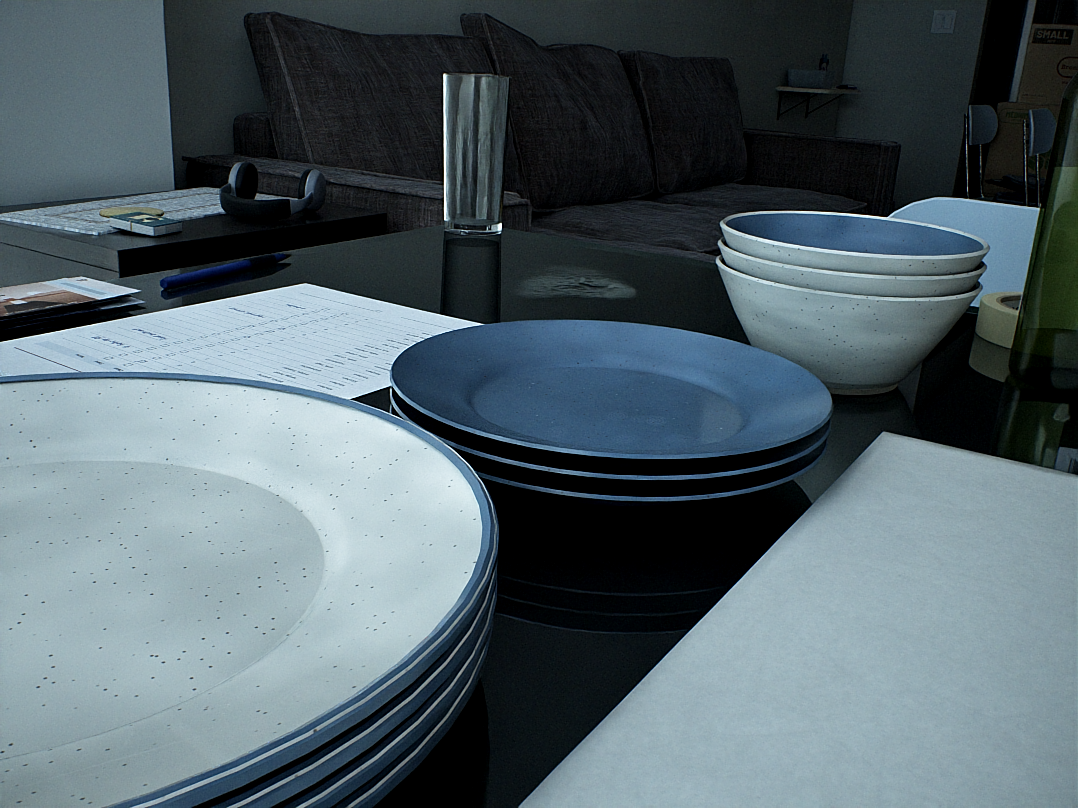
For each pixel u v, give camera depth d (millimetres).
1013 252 1040
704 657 305
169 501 340
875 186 3893
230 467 364
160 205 1809
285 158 2331
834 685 295
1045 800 252
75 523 322
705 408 481
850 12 5691
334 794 211
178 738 211
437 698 242
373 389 551
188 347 608
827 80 5008
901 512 412
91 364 568
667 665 300
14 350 584
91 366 564
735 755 263
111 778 195
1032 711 288
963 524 404
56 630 264
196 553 307
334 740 213
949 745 271
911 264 527
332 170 2187
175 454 371
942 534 395
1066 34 4269
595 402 481
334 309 711
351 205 2046
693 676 295
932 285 534
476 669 269
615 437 439
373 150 2377
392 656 234
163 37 1960
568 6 3464
